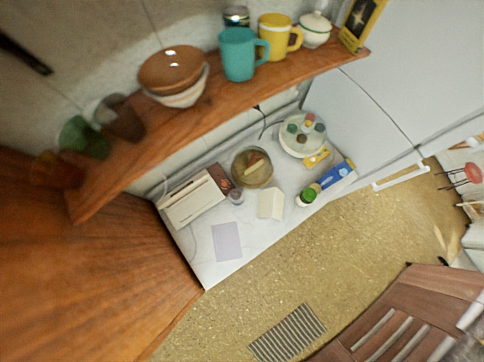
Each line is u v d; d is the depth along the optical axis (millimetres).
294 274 1576
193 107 341
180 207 773
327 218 1682
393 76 406
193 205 775
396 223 1667
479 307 703
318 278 1566
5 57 180
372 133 623
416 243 1618
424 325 832
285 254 1615
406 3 279
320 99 752
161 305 436
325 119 810
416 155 500
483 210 1544
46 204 263
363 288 1538
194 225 778
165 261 614
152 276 486
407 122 463
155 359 1395
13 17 166
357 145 734
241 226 777
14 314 148
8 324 142
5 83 193
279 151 852
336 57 380
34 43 181
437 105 343
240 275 1577
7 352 135
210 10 280
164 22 256
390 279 1548
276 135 870
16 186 216
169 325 410
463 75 273
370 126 612
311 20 309
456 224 1654
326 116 791
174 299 510
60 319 182
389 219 1676
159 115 338
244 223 780
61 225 280
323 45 391
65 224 292
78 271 265
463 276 897
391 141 566
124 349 248
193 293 647
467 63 263
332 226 1666
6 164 218
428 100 357
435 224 1658
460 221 1661
